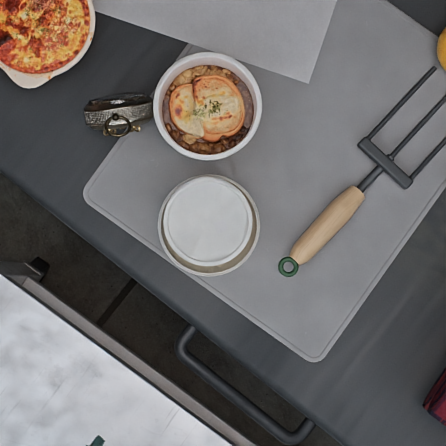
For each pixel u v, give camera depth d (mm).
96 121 1285
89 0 1318
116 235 1359
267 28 1366
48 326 1509
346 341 1354
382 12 1368
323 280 1355
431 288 1357
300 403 1352
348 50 1366
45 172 1362
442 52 1323
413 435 1350
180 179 1360
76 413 1505
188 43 1366
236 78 1306
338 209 1329
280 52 1365
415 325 1355
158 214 1358
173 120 1294
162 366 1912
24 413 1504
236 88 1295
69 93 1365
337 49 1366
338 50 1366
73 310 1709
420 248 1359
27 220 1921
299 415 1908
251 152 1361
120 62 1367
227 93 1293
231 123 1292
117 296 1918
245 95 1306
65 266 1918
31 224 1921
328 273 1356
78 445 1503
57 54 1316
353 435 1350
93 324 1710
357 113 1363
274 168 1360
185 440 1503
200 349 1913
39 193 1361
